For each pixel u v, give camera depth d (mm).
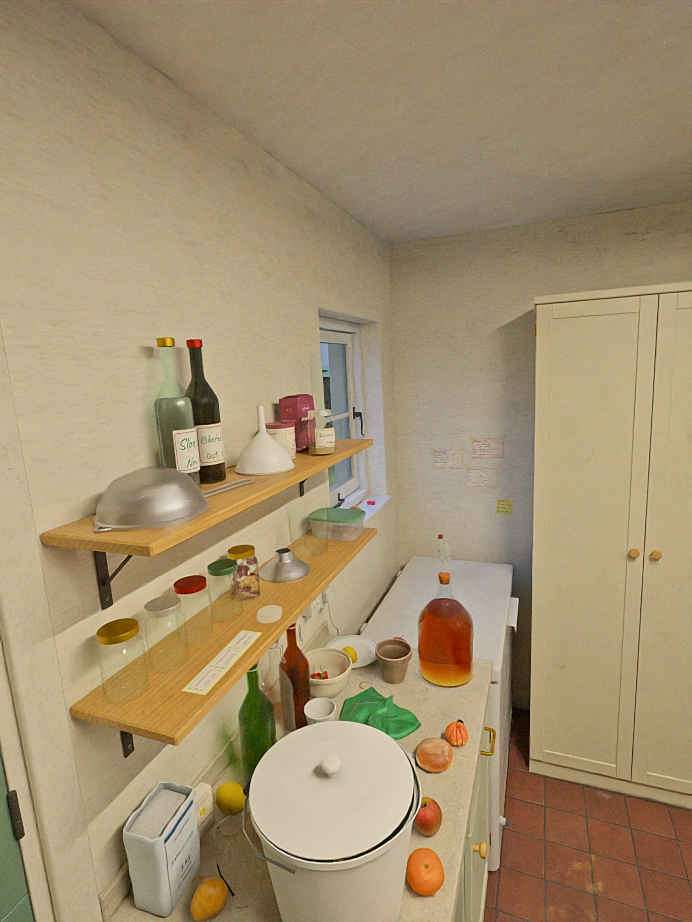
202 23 849
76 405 812
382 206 1863
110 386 875
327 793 797
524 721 2532
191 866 919
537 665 2098
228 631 1016
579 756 2112
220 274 1171
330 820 750
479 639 1780
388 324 2465
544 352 1865
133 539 700
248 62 962
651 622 1903
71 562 808
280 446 1145
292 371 1516
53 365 773
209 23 850
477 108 1181
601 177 1680
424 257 2390
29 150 731
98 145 845
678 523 1814
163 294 996
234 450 1235
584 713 2070
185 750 1079
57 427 781
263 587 1217
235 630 1018
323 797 790
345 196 1734
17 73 713
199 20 842
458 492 2542
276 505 1441
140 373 941
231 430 1221
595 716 2055
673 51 998
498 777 1694
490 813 1711
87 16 819
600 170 1616
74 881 800
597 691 2033
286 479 1041
